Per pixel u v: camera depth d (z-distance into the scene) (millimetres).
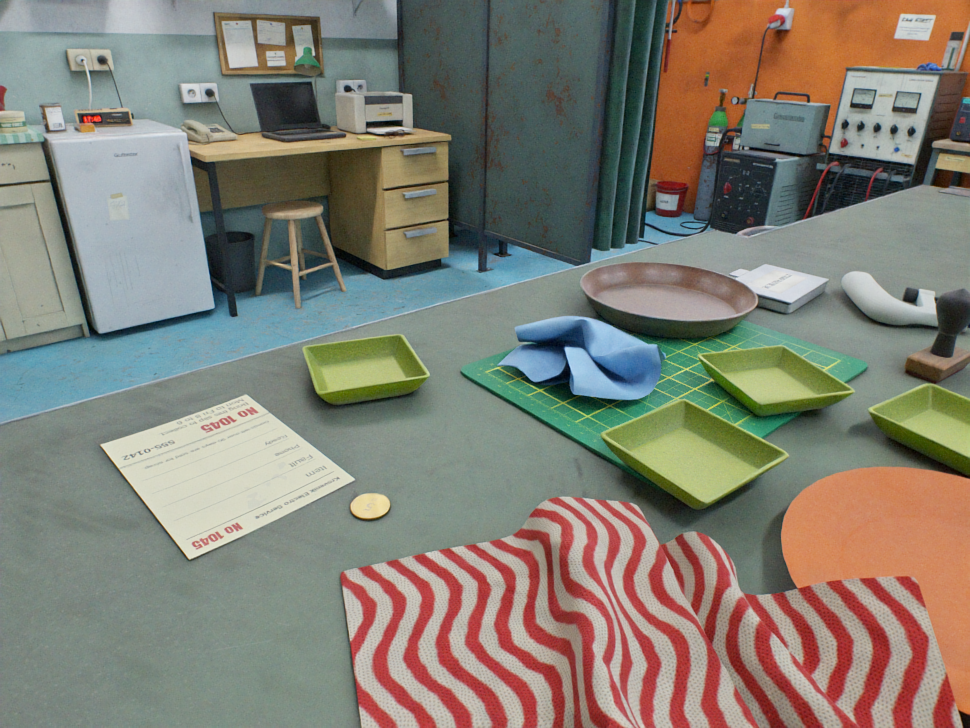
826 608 302
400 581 337
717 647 295
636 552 342
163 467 422
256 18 3265
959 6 3611
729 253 898
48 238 2612
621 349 517
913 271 879
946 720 260
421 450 449
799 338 639
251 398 504
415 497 402
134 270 2789
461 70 3481
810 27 4223
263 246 3259
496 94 3329
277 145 3024
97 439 451
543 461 440
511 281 3652
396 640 304
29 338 2731
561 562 321
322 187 3758
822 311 707
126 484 406
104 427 465
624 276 743
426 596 328
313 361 540
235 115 3372
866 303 683
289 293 3399
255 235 3661
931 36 3746
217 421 474
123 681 282
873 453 458
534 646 301
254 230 3647
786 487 420
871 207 1238
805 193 4175
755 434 471
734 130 4286
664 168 5334
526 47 3093
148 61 3037
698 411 462
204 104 3258
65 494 396
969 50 3630
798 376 538
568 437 468
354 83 3683
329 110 3691
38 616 312
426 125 3838
